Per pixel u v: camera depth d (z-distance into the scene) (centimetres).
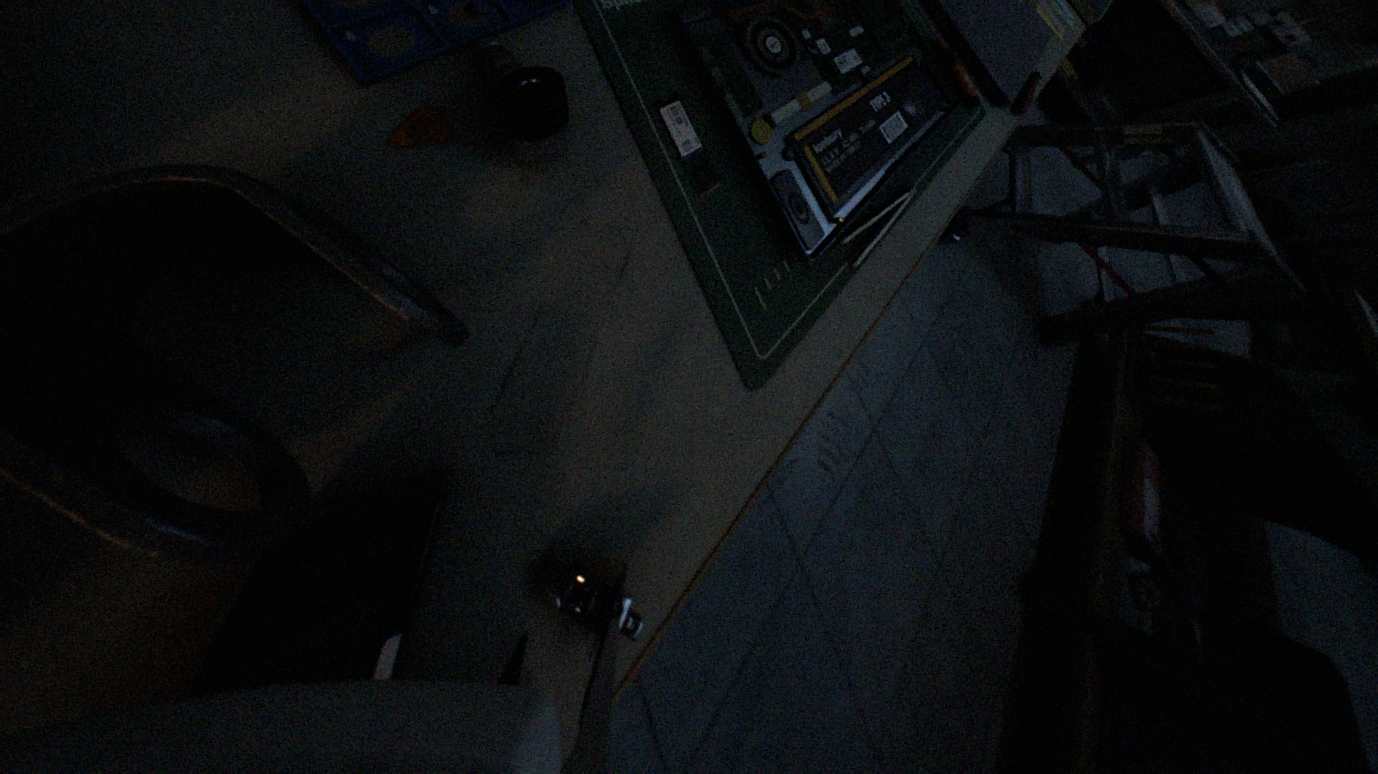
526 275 21.2
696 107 31.1
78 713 12.0
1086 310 136.7
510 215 22.0
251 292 16.5
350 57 21.0
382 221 19.3
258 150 18.3
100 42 17.5
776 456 23.4
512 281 20.8
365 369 17.1
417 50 23.1
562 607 16.4
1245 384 128.5
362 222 19.0
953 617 90.4
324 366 16.6
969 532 100.9
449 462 17.1
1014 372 133.2
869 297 31.7
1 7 16.7
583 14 29.6
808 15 41.5
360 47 21.8
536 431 18.8
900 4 56.3
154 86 17.7
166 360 14.9
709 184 28.6
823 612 78.7
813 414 25.6
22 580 12.3
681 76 31.6
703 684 66.6
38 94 16.2
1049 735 90.2
